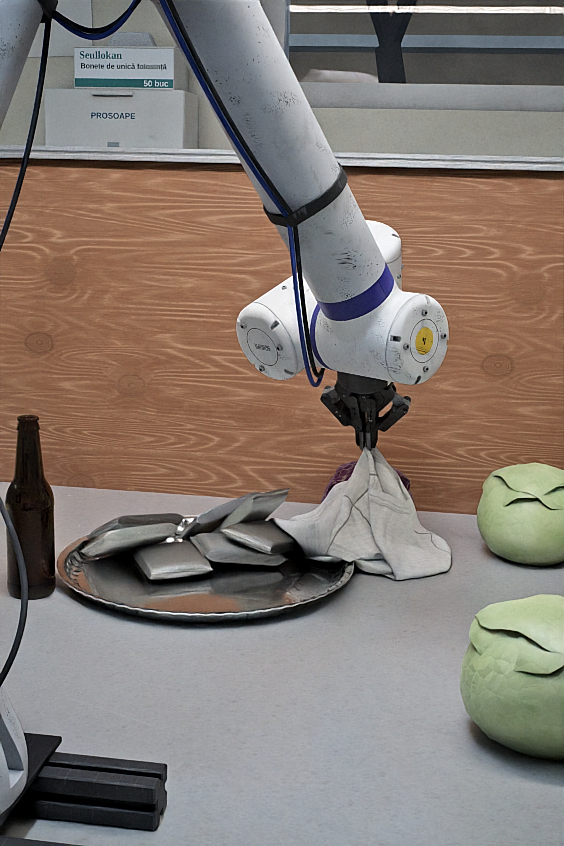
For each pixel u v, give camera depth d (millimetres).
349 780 1001
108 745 1052
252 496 1572
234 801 963
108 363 1870
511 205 1717
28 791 933
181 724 1096
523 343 1756
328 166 1113
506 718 1017
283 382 1829
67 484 1925
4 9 983
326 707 1140
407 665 1244
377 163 1717
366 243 1169
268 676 1208
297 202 1114
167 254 1817
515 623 1036
